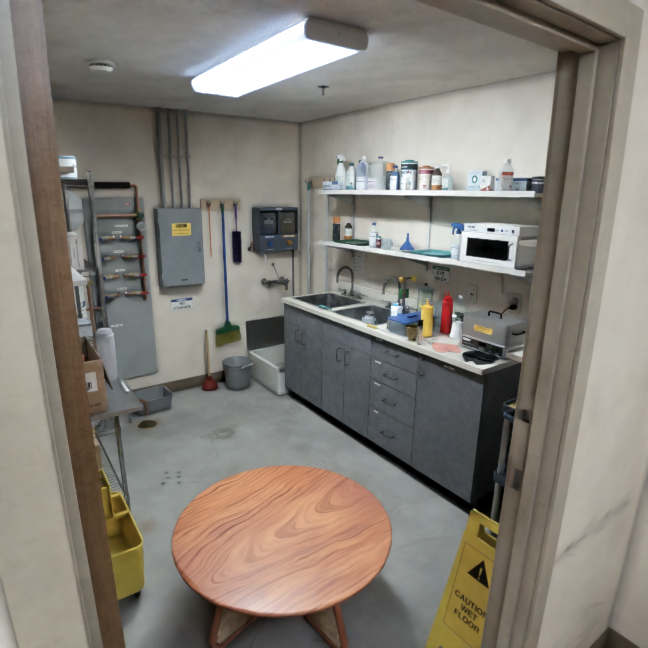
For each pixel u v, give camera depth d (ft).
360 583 5.405
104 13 5.571
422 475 9.766
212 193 13.330
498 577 4.466
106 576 2.204
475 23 5.818
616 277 3.708
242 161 13.629
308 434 11.588
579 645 5.404
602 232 3.326
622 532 5.323
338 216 13.530
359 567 5.644
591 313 3.500
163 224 12.377
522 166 8.732
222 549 5.904
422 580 7.167
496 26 2.824
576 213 3.371
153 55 7.347
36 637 1.608
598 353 3.821
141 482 9.539
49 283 1.801
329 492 7.093
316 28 5.748
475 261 8.762
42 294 1.538
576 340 3.538
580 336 3.516
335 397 11.565
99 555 2.161
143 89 9.792
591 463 4.270
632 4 2.926
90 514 2.095
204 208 13.234
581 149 3.253
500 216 9.272
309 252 14.807
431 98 10.216
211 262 13.776
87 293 11.255
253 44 6.807
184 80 9.018
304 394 12.777
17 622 1.559
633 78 3.125
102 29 6.130
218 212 13.558
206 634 6.210
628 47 3.004
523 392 3.972
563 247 3.466
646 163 3.593
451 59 7.419
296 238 14.753
